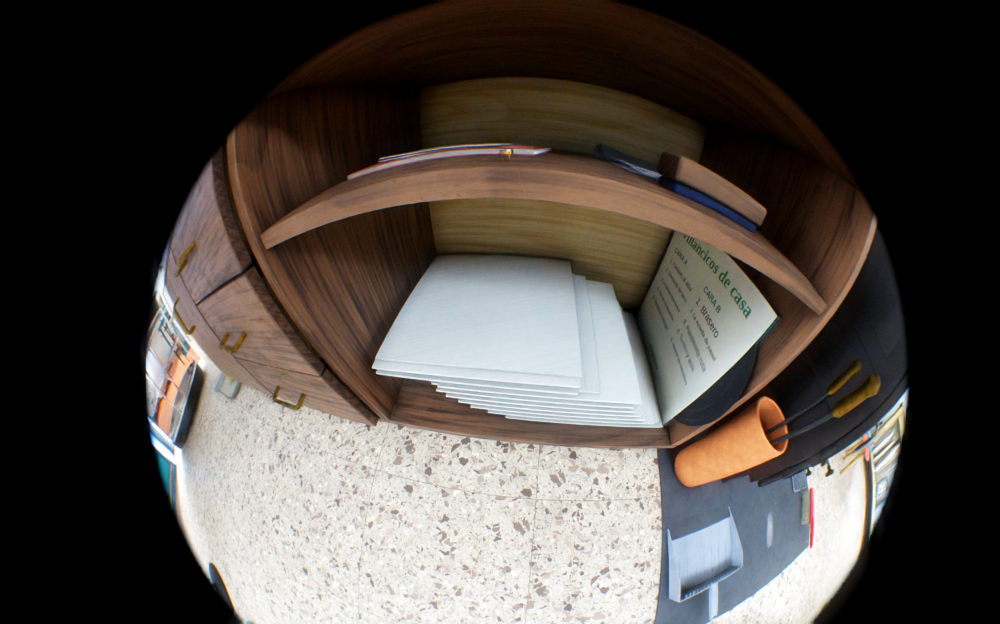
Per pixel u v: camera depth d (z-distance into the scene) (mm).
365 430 527
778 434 274
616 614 303
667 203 87
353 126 118
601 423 414
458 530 420
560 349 340
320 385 256
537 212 420
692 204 95
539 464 522
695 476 431
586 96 197
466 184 92
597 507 466
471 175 88
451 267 458
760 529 364
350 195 86
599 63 88
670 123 200
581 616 308
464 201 401
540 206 408
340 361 250
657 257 465
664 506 457
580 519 450
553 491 486
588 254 492
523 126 264
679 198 96
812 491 333
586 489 491
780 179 91
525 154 138
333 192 103
